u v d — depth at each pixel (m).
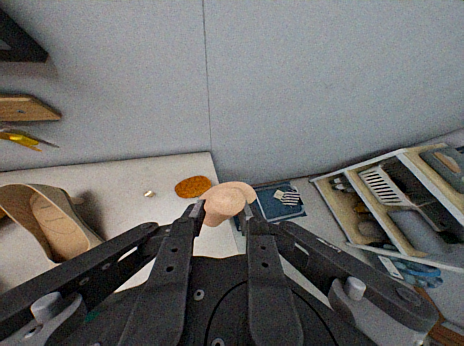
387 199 0.884
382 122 0.458
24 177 0.304
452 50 0.226
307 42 0.170
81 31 0.124
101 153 0.313
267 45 0.165
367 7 0.148
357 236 1.145
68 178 0.316
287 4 0.133
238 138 0.371
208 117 0.267
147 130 0.269
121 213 0.299
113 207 0.302
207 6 0.124
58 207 0.223
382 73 0.245
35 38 0.122
